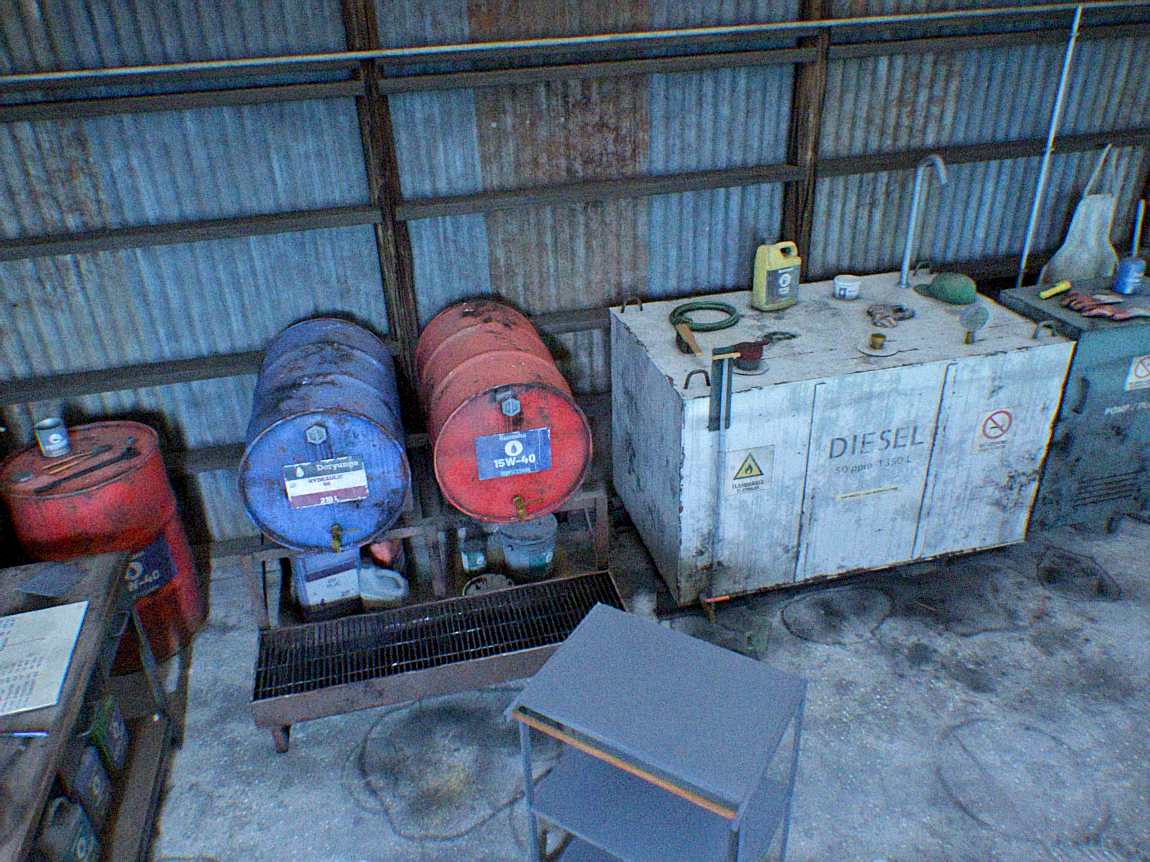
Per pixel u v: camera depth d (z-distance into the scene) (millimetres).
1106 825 2722
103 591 2628
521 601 3403
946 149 4084
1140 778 2867
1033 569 3839
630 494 3985
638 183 3758
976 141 4157
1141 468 3712
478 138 3645
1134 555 3893
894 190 4189
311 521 3070
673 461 3266
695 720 2035
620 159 3832
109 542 3259
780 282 3700
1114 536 4022
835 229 4210
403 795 2940
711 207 4024
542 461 3166
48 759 2066
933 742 3034
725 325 3592
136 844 2629
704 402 3073
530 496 3227
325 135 3507
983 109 4092
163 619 3522
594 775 2383
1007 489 3601
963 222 4363
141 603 3426
